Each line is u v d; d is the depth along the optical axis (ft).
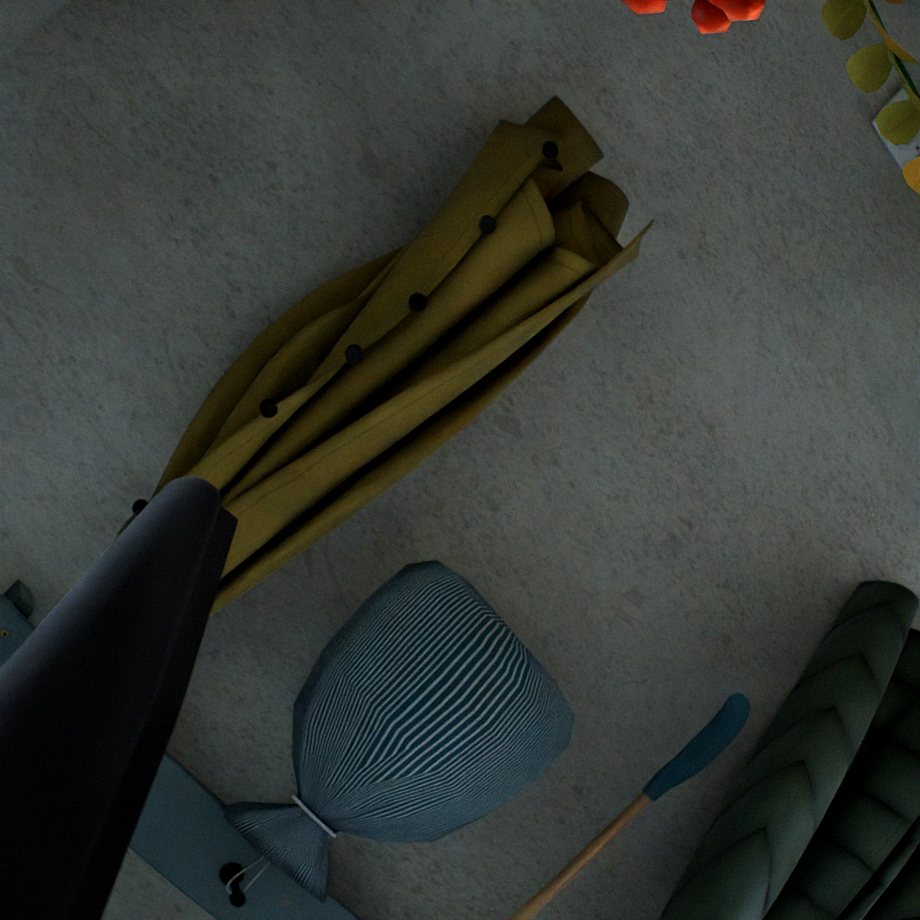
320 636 4.799
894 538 5.665
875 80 0.859
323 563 4.760
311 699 4.318
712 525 5.308
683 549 5.276
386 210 4.639
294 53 4.432
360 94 4.538
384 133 4.591
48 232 4.239
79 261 4.292
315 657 4.804
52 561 4.414
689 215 5.058
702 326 5.151
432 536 4.891
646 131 4.940
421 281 4.059
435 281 4.030
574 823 5.308
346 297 4.447
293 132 4.478
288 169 4.493
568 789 5.270
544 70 4.760
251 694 4.740
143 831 4.332
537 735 4.599
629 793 5.378
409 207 4.666
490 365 4.143
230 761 4.750
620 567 5.187
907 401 5.576
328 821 4.426
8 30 3.620
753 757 5.196
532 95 4.759
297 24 4.418
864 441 5.521
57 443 4.361
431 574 4.399
